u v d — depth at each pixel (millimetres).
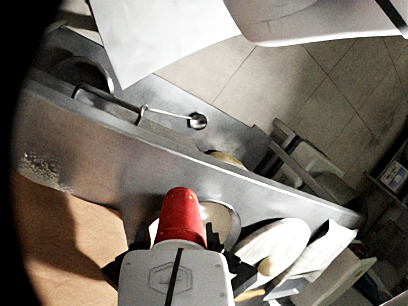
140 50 367
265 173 1622
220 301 172
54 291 149
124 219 377
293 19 182
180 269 192
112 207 348
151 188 382
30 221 180
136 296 152
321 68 1661
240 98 1439
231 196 515
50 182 244
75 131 244
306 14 180
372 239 2949
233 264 242
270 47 1338
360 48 1751
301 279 1151
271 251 690
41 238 181
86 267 216
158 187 390
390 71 2159
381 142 2890
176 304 156
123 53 348
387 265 3060
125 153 317
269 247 668
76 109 236
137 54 368
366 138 2608
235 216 509
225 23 436
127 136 306
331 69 1720
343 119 2164
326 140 2198
